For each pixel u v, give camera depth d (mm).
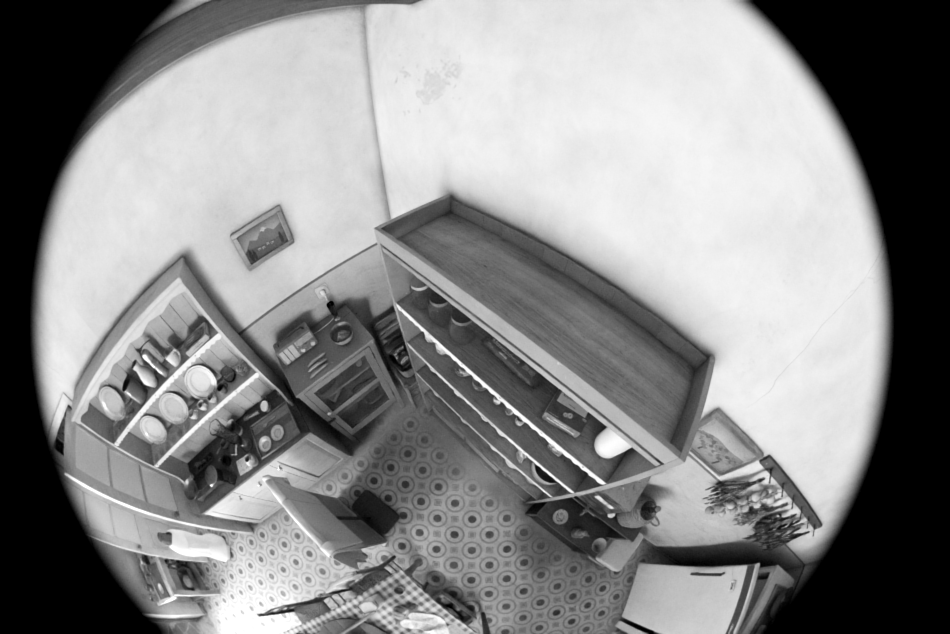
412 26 599
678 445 466
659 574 1015
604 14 264
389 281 1152
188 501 1004
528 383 975
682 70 253
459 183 1046
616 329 751
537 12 358
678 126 362
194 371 1049
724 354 551
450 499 1964
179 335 901
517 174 820
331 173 1195
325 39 640
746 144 247
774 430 418
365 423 2153
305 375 1453
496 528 1793
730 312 490
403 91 892
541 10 347
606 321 771
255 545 1438
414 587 992
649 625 670
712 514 771
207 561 1069
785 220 248
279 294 1369
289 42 541
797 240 236
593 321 771
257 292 1244
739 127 236
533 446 1142
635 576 1253
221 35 194
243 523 1487
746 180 297
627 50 311
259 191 956
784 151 166
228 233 940
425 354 1461
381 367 1877
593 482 872
